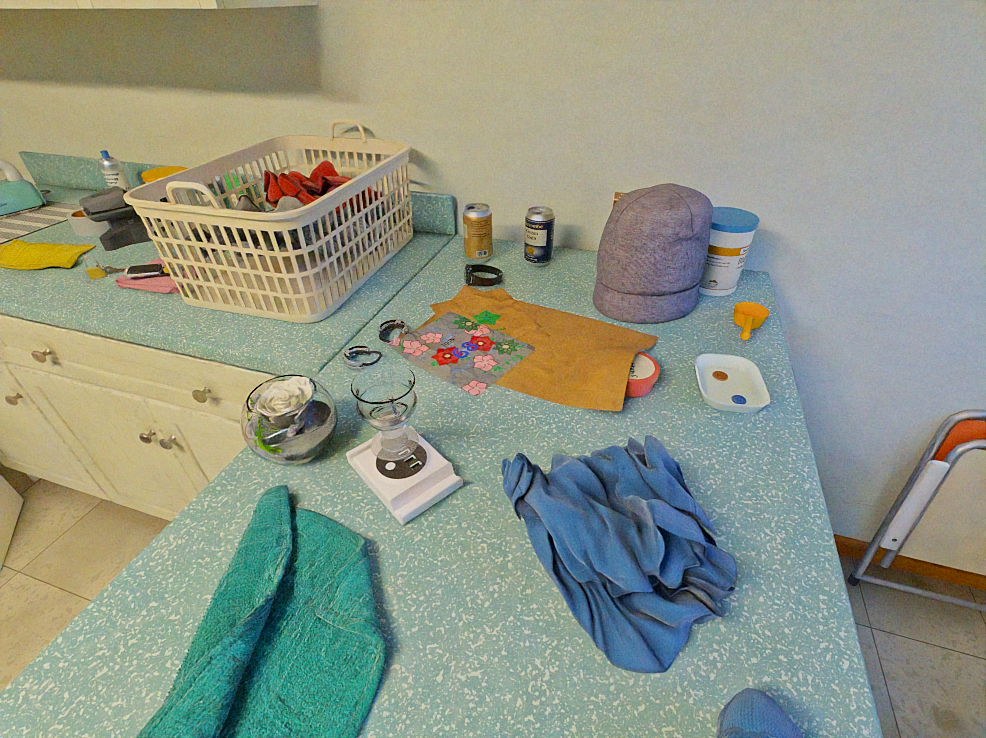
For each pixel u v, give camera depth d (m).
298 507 0.597
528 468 0.551
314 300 1.002
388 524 0.583
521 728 0.421
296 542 0.560
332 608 0.490
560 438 0.693
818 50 0.868
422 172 1.233
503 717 0.427
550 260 1.124
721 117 0.970
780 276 1.112
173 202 0.824
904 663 1.286
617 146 1.059
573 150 1.092
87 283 1.077
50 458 1.507
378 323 0.938
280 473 0.646
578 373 0.789
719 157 1.012
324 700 0.435
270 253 0.840
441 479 0.621
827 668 0.456
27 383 1.246
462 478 0.637
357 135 1.229
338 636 0.478
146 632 0.486
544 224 1.058
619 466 0.564
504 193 1.199
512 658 0.465
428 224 1.277
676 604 0.463
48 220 1.372
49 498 1.727
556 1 0.944
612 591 0.490
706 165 1.028
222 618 0.477
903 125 0.892
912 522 1.257
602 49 0.966
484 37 1.017
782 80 0.908
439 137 1.168
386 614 0.498
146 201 0.841
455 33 1.029
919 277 1.027
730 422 0.716
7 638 1.351
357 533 0.574
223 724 0.412
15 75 1.452
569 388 0.769
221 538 0.569
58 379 1.182
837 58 0.866
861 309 1.100
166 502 1.426
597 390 0.745
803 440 0.687
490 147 1.145
